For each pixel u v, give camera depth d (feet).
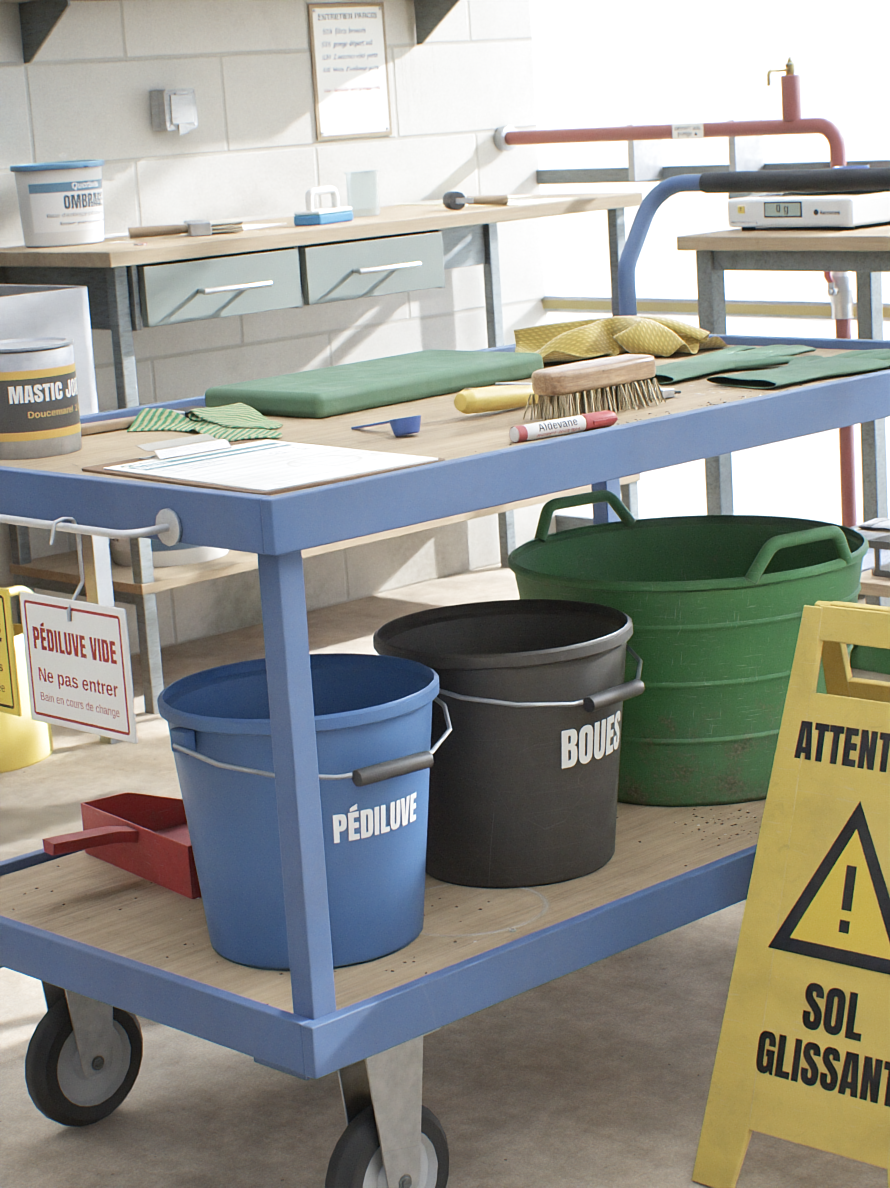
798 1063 8.522
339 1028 7.741
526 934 8.492
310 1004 7.728
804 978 8.540
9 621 8.140
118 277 15.456
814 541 9.605
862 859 8.424
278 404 9.489
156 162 17.479
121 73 17.196
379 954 8.329
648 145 19.025
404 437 8.746
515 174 19.961
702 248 15.784
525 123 19.982
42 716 8.102
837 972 8.454
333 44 18.476
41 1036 9.398
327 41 18.432
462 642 9.583
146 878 9.353
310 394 9.381
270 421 9.290
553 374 8.832
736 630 9.576
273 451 8.495
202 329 17.911
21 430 8.779
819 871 8.534
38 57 16.712
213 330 17.981
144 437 9.181
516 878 8.964
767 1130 8.585
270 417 9.523
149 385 17.631
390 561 19.430
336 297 16.606
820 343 10.643
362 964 8.302
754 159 18.383
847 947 8.433
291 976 7.772
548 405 8.891
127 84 17.240
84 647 7.859
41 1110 9.454
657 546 10.892
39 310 14.542
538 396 8.977
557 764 8.869
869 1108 8.324
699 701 9.666
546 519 10.620
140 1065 9.731
